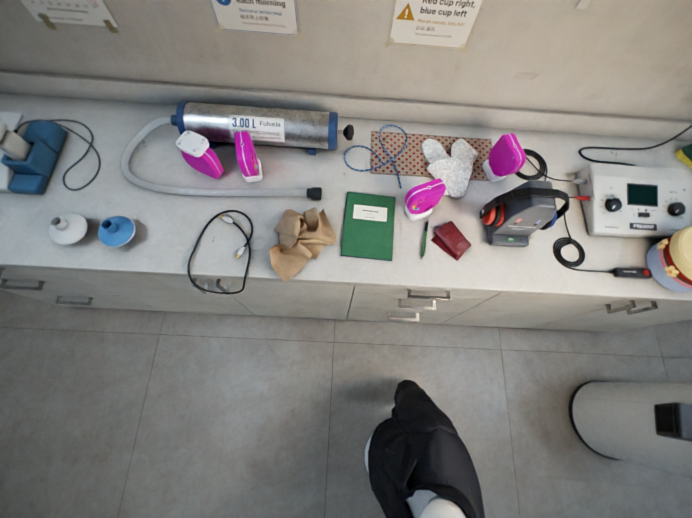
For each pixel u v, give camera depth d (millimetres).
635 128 1130
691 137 1160
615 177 1020
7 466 1479
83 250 926
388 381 1688
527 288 961
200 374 1650
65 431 1536
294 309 1472
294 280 942
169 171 1025
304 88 1045
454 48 899
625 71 948
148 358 1662
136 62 980
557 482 1577
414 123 1141
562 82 990
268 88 1051
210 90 1047
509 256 992
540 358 1769
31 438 1519
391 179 1060
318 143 1011
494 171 1055
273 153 1069
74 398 1584
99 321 1708
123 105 1099
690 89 996
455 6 799
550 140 1149
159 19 858
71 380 1609
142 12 843
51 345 1657
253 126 976
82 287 1229
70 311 1717
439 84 1013
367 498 1513
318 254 959
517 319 1495
